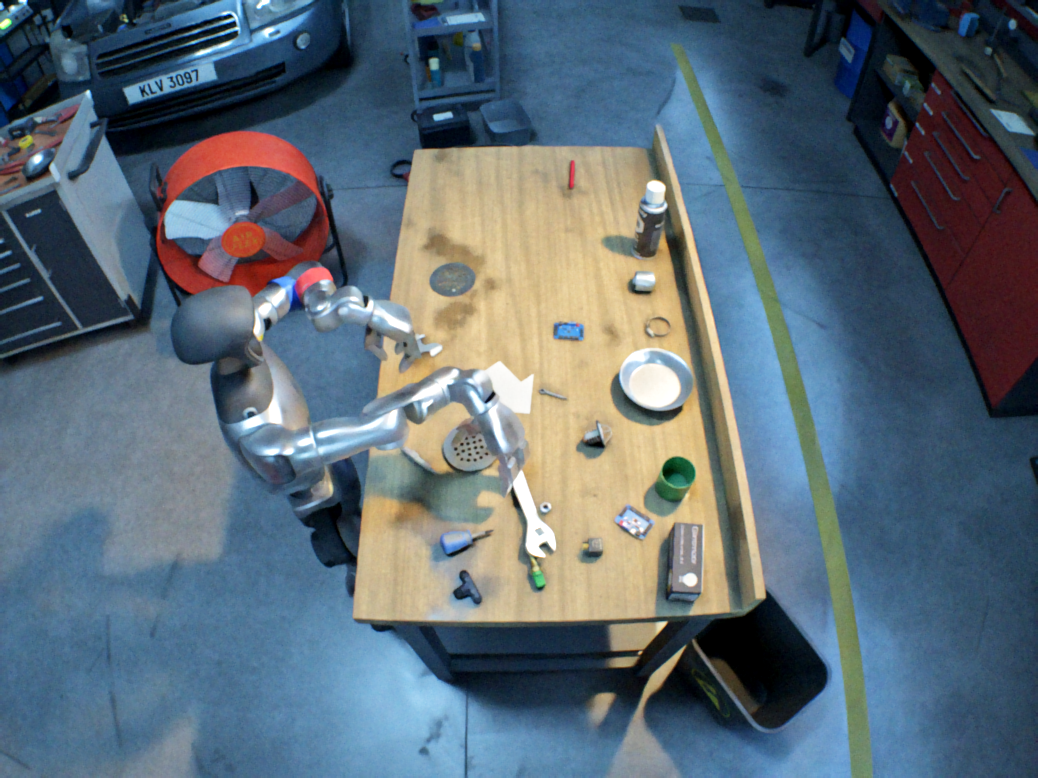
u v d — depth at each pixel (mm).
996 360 2133
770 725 1434
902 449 2188
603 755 1670
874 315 2546
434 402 1055
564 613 1077
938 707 1645
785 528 2042
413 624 1096
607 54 3727
